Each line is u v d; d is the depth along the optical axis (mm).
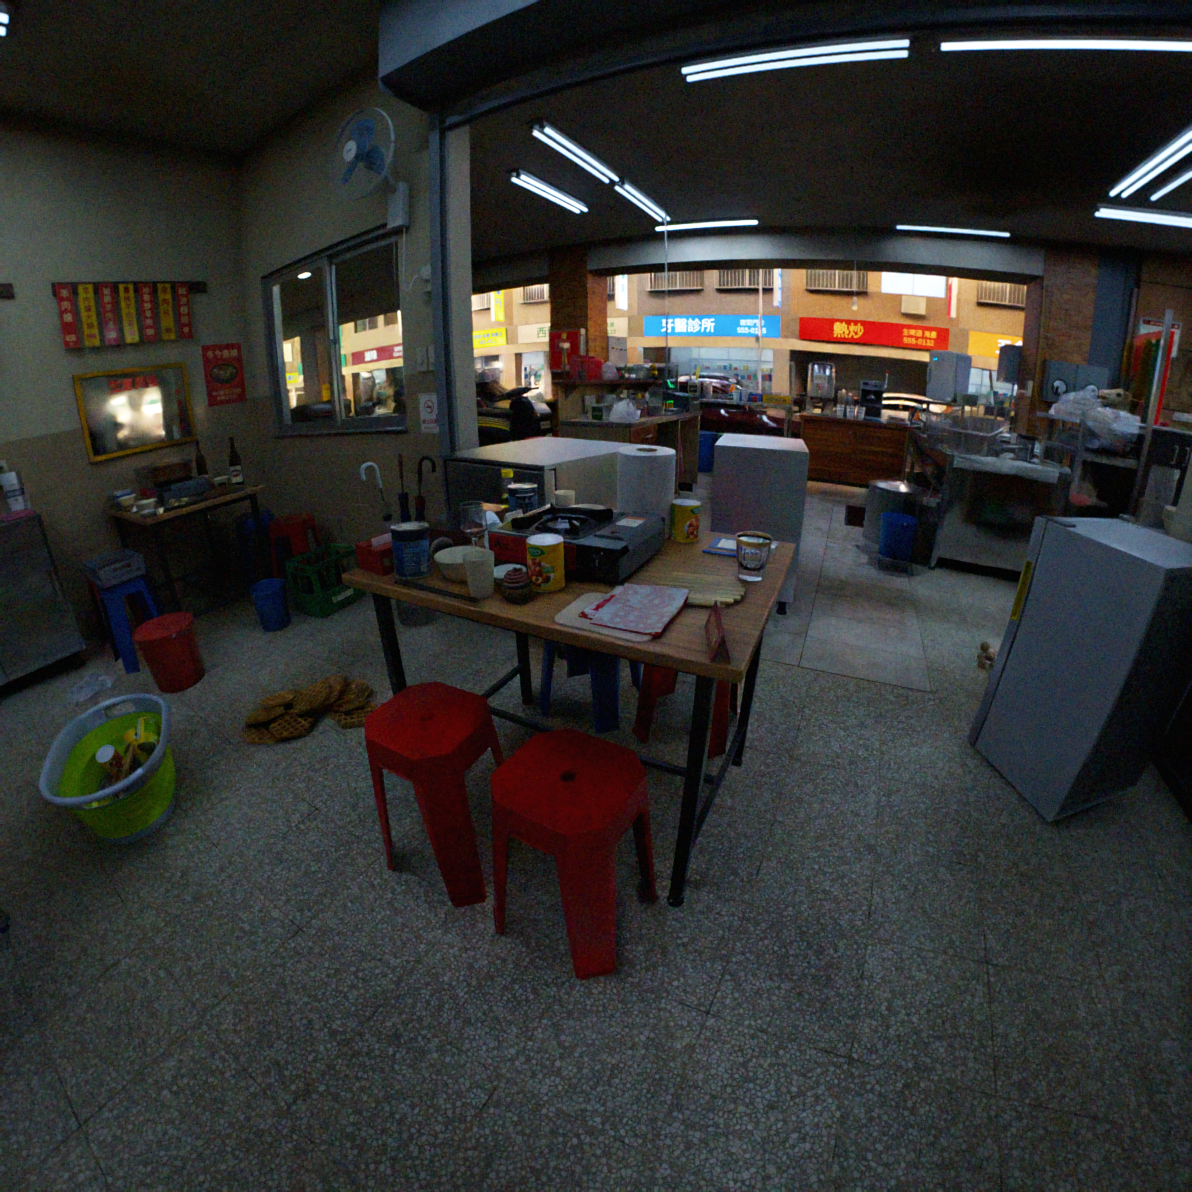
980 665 1996
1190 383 3226
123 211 1988
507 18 1228
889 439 4719
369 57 1777
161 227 2209
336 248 2378
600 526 1198
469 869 1099
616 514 1296
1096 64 1310
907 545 3321
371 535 2934
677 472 4661
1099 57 1265
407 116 1866
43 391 1902
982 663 1987
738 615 950
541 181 3696
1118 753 1078
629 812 908
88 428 2163
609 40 1374
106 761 1300
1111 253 3279
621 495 1353
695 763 934
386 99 1873
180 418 2667
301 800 1414
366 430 2622
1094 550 1046
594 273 6135
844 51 1680
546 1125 654
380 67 1470
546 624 931
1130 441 2319
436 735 1062
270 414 3076
